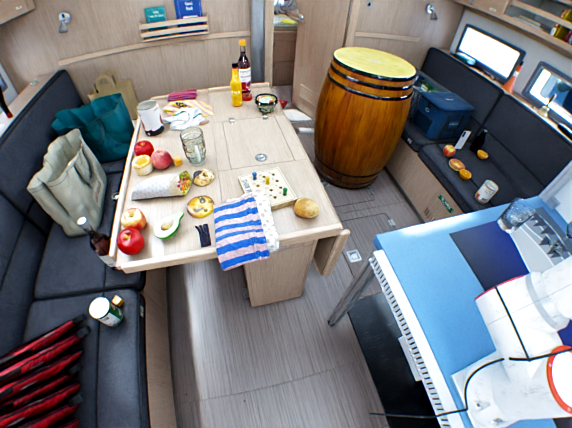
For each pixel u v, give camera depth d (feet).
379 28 5.728
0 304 2.401
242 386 3.708
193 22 4.626
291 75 9.775
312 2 5.992
